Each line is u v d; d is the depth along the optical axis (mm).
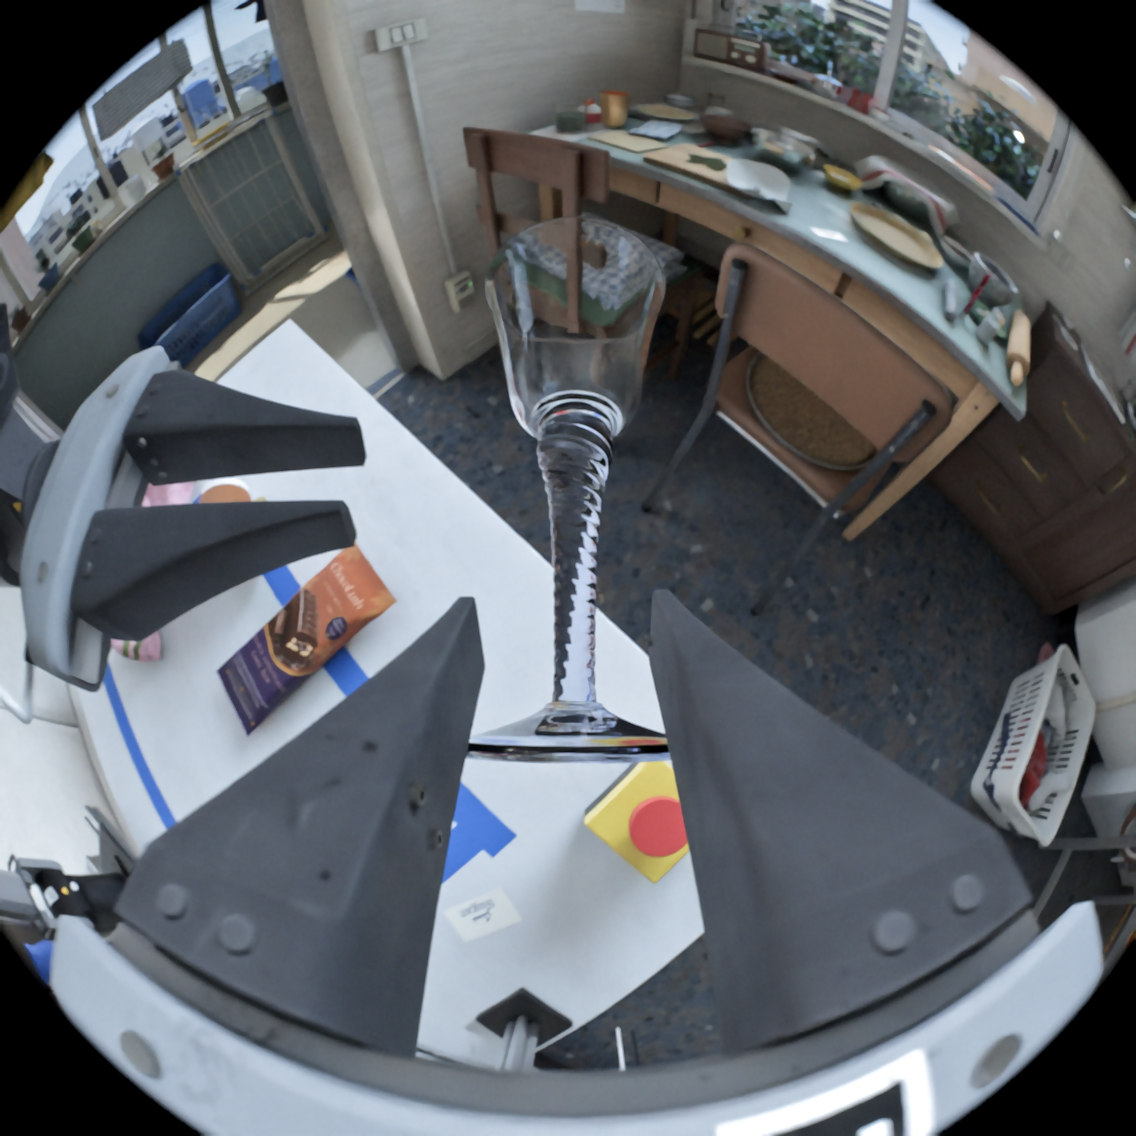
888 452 523
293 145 1365
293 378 490
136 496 110
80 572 73
